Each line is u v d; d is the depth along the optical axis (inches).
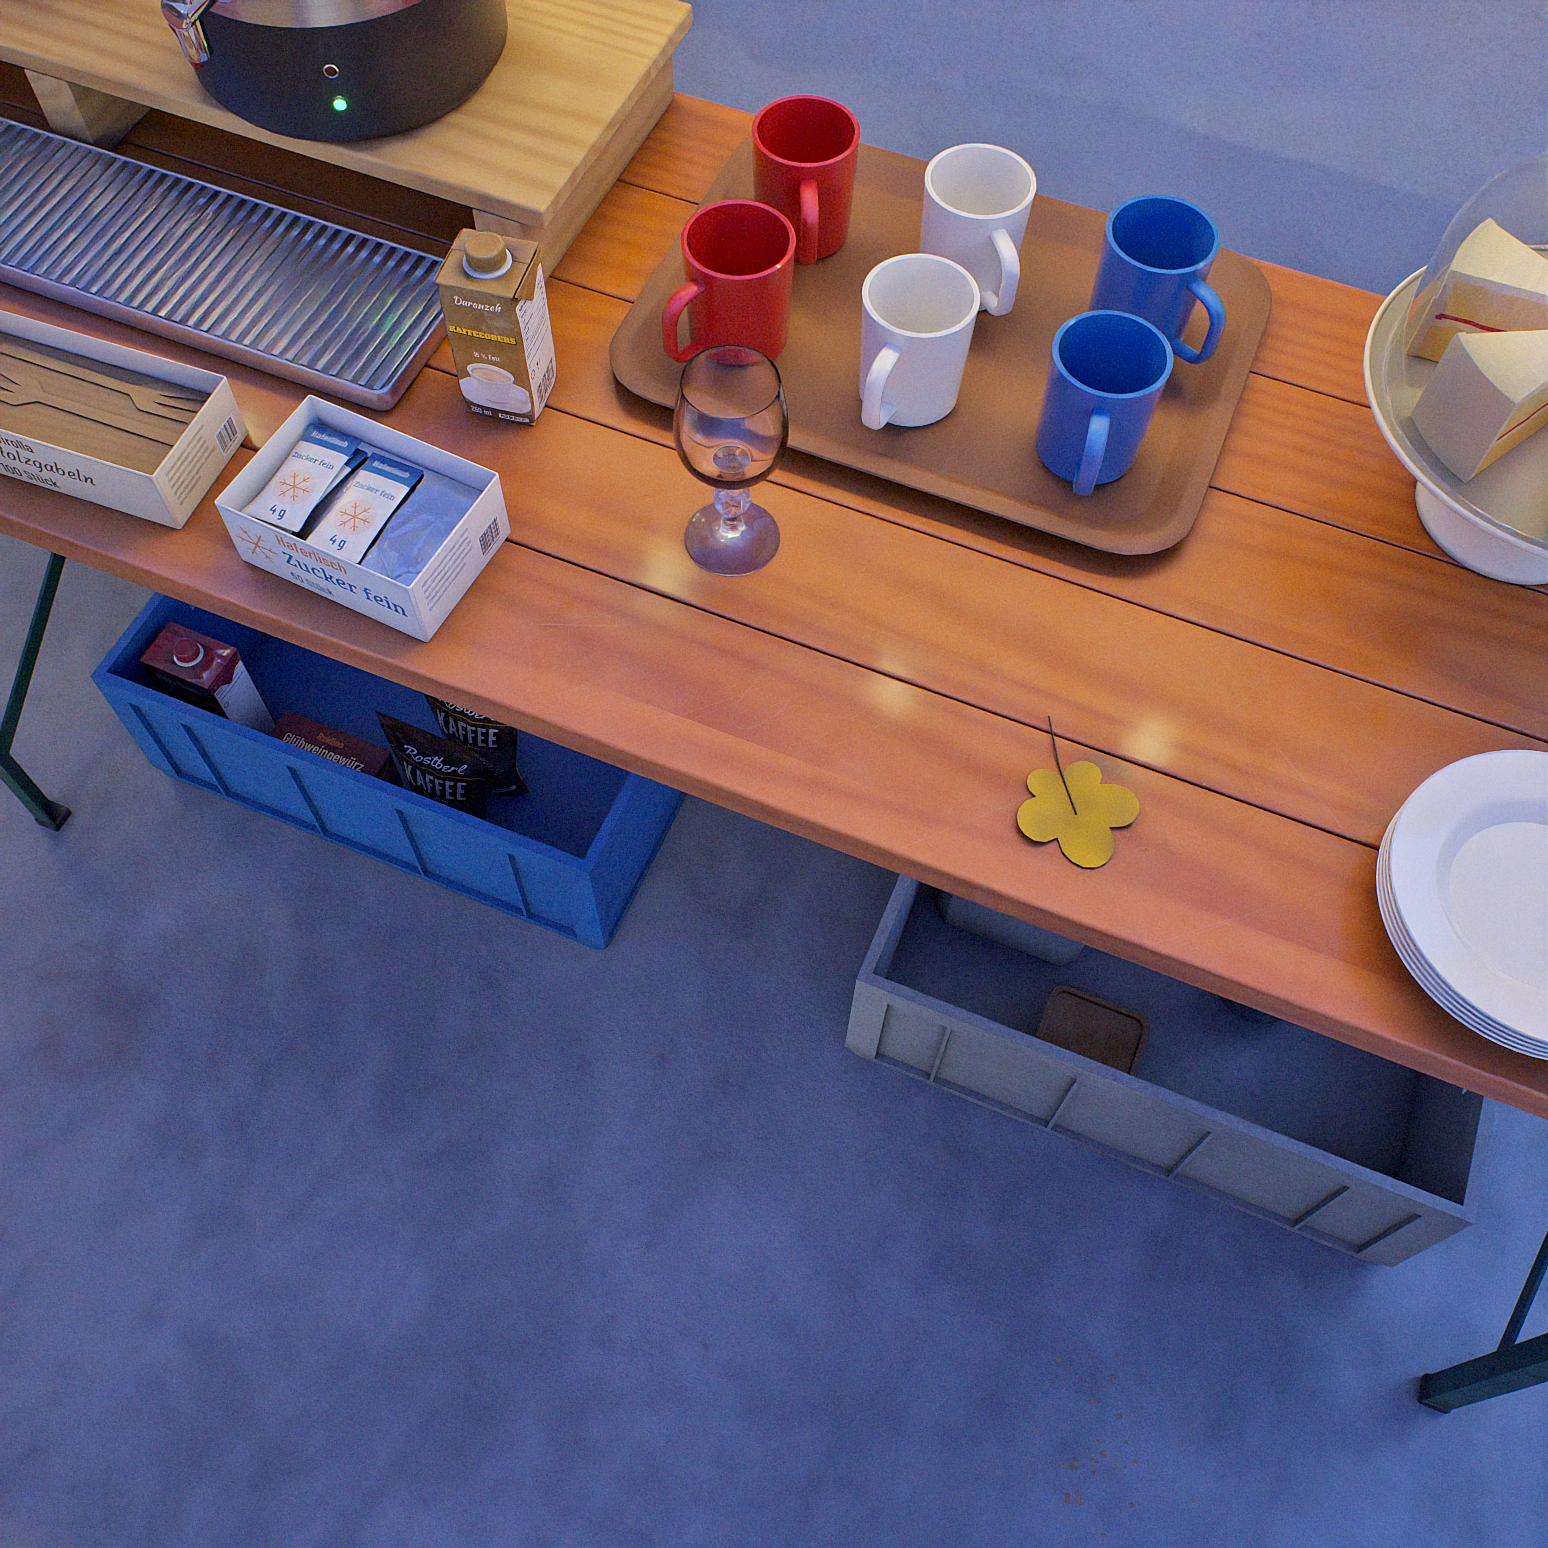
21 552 77.30
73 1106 63.08
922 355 39.51
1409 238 53.32
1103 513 40.77
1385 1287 60.27
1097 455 38.15
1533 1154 63.02
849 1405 57.79
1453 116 49.20
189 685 64.35
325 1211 61.10
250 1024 64.97
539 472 41.33
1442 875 34.23
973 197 44.08
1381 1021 33.82
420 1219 61.00
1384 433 36.57
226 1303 59.29
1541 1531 56.00
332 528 38.28
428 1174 61.91
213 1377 57.94
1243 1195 60.63
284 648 73.97
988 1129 63.19
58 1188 61.40
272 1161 62.07
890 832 35.99
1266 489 41.42
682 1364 58.43
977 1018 56.50
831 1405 57.78
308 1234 60.64
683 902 68.14
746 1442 57.09
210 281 43.56
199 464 40.03
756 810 36.81
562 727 37.37
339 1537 55.30
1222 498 41.24
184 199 46.31
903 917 63.27
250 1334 58.73
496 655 38.33
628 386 42.01
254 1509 55.71
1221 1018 65.21
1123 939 34.78
